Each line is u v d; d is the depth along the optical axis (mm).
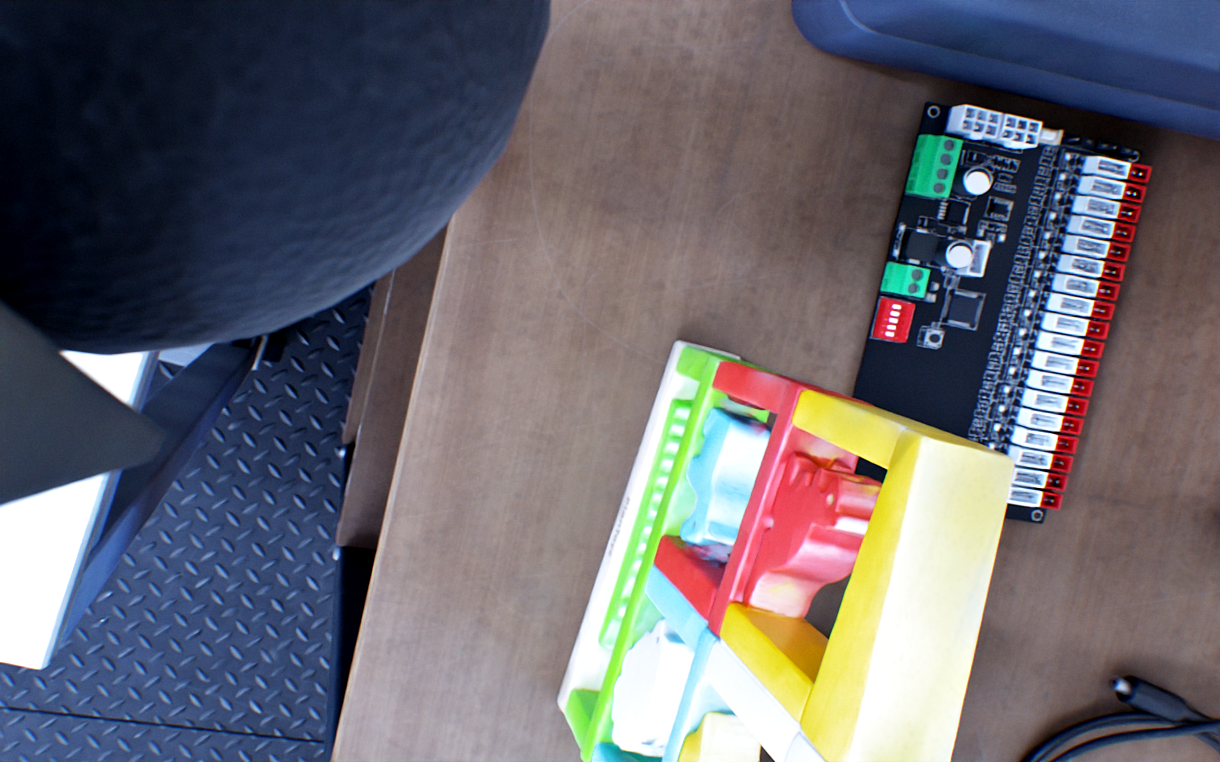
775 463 304
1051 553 453
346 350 1246
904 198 420
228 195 52
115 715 1258
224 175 51
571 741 430
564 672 426
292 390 1242
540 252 403
